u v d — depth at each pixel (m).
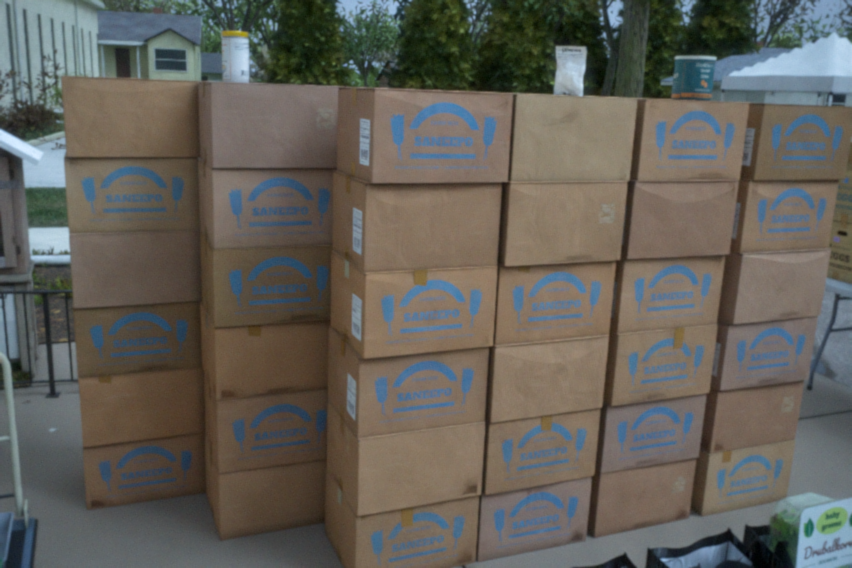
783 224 3.392
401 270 2.773
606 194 2.999
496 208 2.854
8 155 4.636
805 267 3.478
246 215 3.019
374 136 2.605
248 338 3.135
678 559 1.631
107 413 3.397
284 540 3.310
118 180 3.209
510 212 2.858
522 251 2.916
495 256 2.899
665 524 3.551
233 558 3.171
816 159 3.363
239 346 3.129
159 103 3.189
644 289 3.197
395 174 2.664
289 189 3.058
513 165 2.837
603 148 2.958
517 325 3.006
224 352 3.112
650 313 3.238
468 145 2.739
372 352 2.791
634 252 3.119
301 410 3.281
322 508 3.434
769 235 3.377
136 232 3.271
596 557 3.276
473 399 3.014
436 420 2.975
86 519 3.409
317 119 3.021
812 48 13.752
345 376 2.970
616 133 2.964
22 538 2.887
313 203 3.107
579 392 3.175
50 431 4.235
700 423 3.482
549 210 2.917
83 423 3.370
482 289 2.902
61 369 5.132
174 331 3.432
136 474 3.522
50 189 13.111
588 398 3.201
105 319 3.314
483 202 2.827
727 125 3.157
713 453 3.568
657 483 3.480
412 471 2.978
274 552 3.223
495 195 2.839
